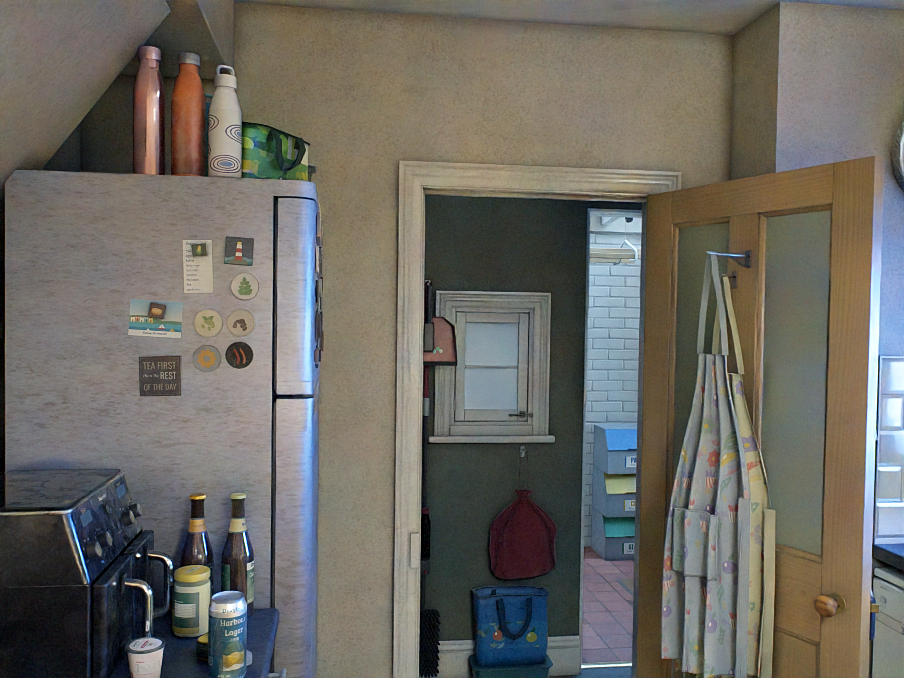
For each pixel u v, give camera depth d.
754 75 2.416
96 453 1.722
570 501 3.504
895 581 2.258
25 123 1.588
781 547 2.103
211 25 1.939
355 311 2.420
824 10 2.296
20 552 1.328
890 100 2.332
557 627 3.515
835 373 1.958
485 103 2.452
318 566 2.430
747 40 2.460
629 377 5.516
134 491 1.735
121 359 1.723
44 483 1.526
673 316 2.425
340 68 2.390
